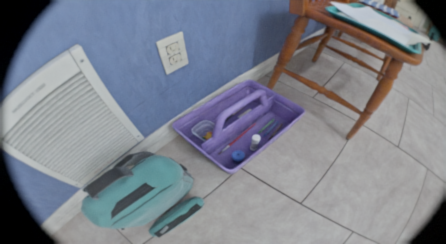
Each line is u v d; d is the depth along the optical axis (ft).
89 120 1.143
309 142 2.239
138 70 1.347
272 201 1.808
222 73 2.217
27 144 0.771
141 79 1.429
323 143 2.226
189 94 2.033
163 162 0.969
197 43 1.606
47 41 0.646
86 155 1.276
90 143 1.254
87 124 1.160
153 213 1.073
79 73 0.900
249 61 2.468
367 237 1.416
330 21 1.355
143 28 1.115
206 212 1.736
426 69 3.620
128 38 1.087
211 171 2.025
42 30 0.571
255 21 1.947
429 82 3.213
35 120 0.783
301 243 1.486
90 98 1.055
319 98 2.691
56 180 1.206
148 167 0.933
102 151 1.423
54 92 0.816
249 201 1.814
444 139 2.155
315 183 1.914
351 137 2.166
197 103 2.234
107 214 0.755
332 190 1.846
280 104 2.312
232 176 1.990
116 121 1.375
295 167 2.044
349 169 1.993
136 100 1.531
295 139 2.268
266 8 1.896
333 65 3.236
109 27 0.918
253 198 1.834
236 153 1.950
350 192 1.810
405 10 6.908
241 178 1.975
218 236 1.570
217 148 2.173
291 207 1.756
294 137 2.286
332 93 2.024
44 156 0.935
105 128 1.328
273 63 2.950
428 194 1.598
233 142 2.212
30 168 0.919
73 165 1.204
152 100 1.680
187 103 2.111
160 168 0.933
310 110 2.547
